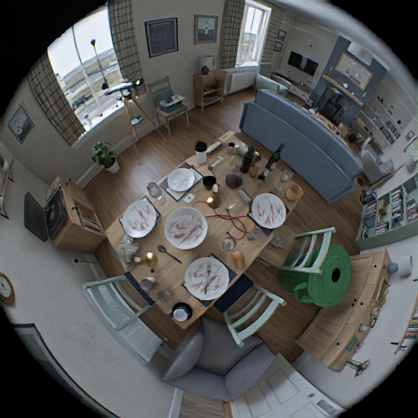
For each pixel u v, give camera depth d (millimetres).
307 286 919
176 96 1692
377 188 2071
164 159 2021
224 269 843
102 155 1437
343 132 2724
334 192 1685
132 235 865
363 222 1831
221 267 850
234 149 1197
